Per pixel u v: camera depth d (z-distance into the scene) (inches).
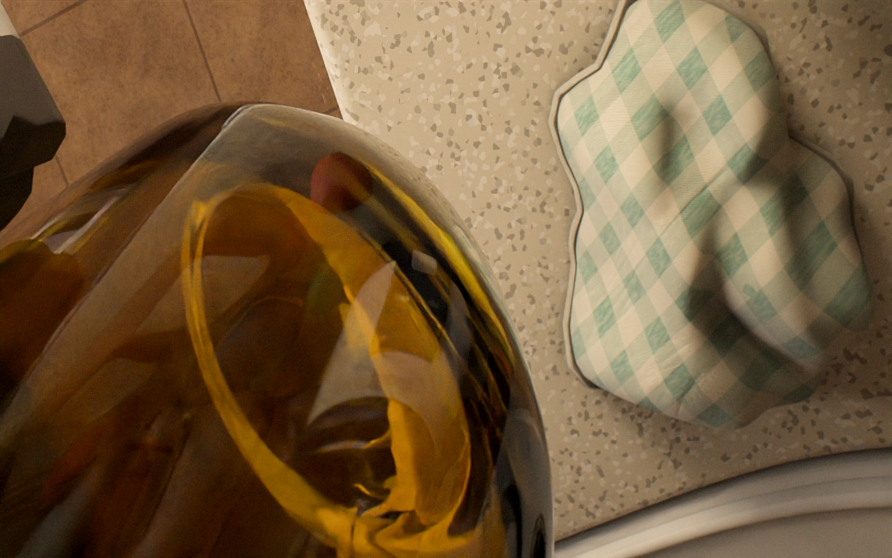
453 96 11.53
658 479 12.65
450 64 11.43
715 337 10.69
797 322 9.96
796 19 10.91
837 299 10.21
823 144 11.26
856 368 11.95
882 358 11.88
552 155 11.61
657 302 10.59
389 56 11.48
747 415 10.84
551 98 11.43
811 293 10.02
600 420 12.49
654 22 10.68
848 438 12.21
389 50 11.46
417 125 11.67
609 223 10.93
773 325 10.15
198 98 50.39
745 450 12.41
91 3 49.59
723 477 12.57
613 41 10.88
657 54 10.58
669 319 10.53
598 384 11.73
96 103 51.04
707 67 10.29
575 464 12.70
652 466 12.60
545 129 11.53
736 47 10.29
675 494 12.72
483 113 11.55
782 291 9.88
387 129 11.72
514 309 12.19
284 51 49.25
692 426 12.39
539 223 11.85
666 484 12.65
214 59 49.73
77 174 52.23
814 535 12.69
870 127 11.16
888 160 11.24
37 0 49.83
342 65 11.56
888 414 12.06
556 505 12.89
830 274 10.32
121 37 49.90
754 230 10.10
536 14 11.18
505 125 11.57
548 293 12.09
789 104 11.17
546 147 11.59
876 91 11.04
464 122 11.61
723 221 10.29
